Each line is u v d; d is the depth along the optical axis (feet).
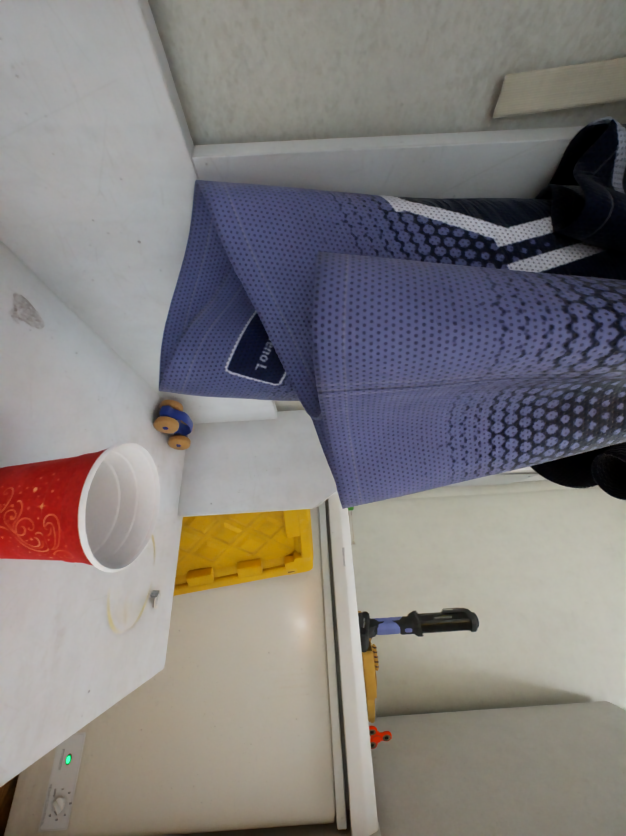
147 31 0.485
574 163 0.681
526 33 0.571
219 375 0.691
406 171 0.688
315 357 0.424
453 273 0.443
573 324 0.386
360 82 0.618
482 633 4.094
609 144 0.602
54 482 0.571
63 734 0.875
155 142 0.613
